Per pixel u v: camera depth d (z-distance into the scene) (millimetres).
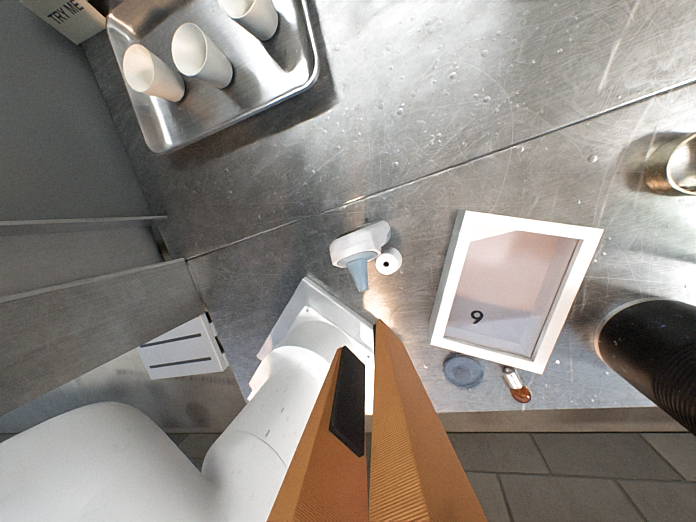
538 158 254
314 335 315
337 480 51
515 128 254
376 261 303
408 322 336
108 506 125
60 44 379
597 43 222
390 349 64
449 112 267
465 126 266
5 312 238
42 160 327
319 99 303
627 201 241
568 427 1226
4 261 274
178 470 156
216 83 315
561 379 296
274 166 340
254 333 421
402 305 333
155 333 356
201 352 1664
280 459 196
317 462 50
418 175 290
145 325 347
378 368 58
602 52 223
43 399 2859
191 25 275
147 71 332
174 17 332
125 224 376
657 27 210
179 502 143
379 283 335
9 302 241
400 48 267
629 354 231
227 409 1950
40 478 118
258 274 390
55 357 261
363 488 55
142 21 340
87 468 129
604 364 279
